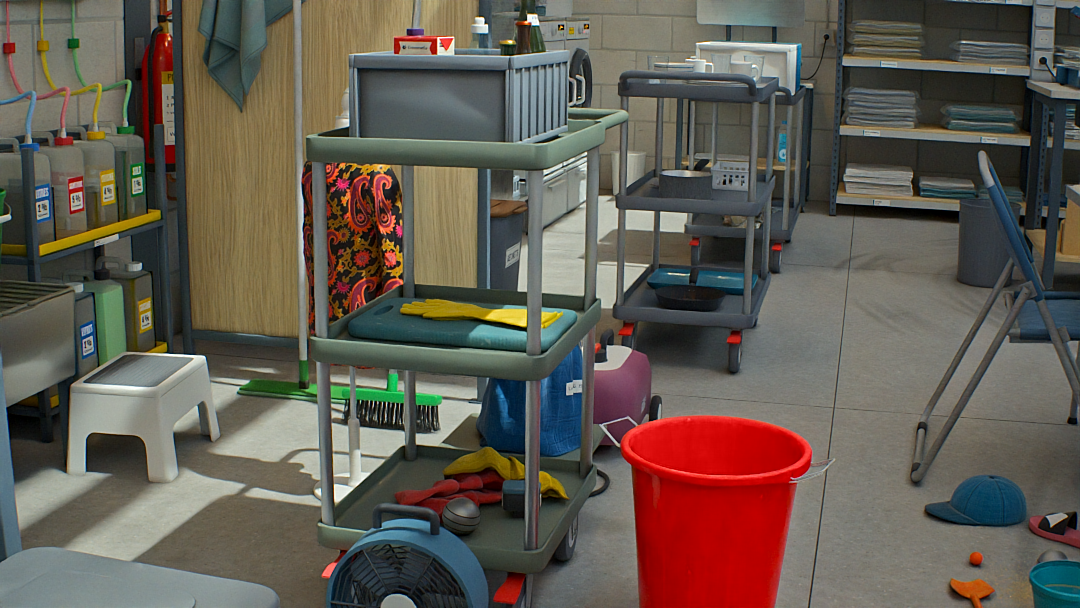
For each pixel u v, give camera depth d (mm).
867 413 3730
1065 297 3373
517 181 6529
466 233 3704
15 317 2876
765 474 2116
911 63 7109
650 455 2377
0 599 1195
